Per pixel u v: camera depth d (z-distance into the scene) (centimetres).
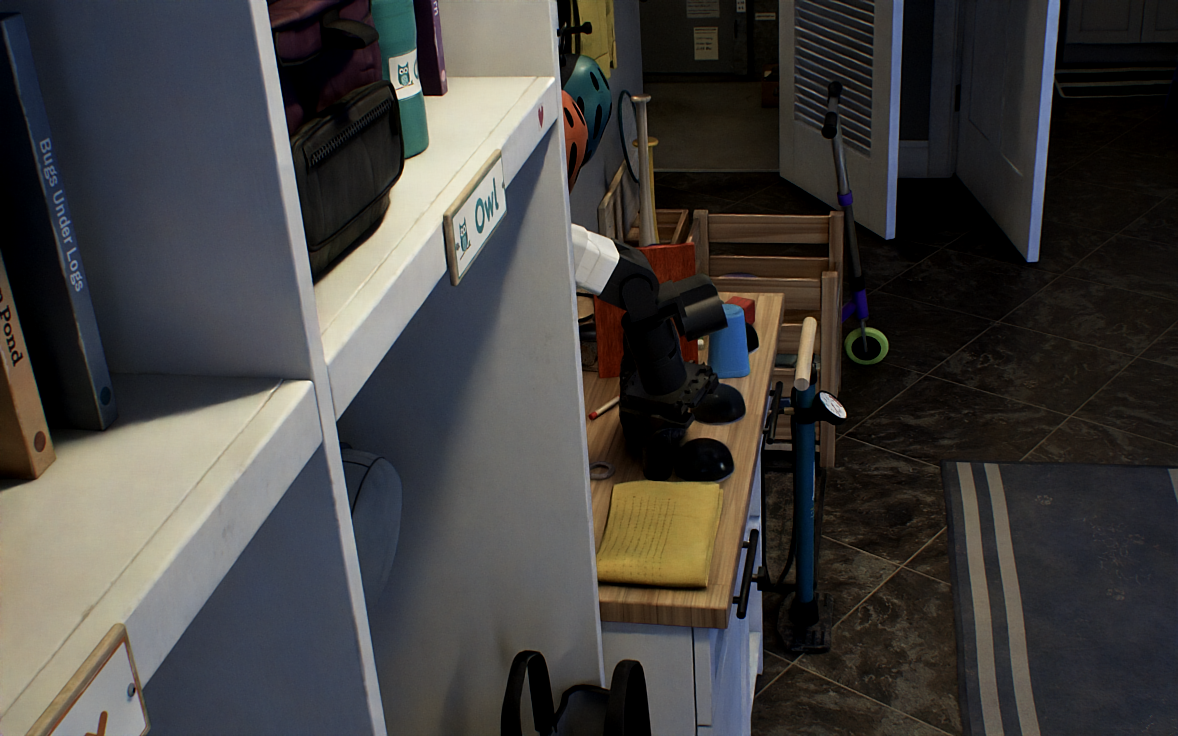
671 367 173.6
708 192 524.6
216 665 89.7
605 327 212.5
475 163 111.1
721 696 180.8
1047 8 411.1
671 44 652.5
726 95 638.1
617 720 142.5
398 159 98.6
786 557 310.1
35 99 67.3
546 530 156.9
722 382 212.8
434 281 99.0
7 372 67.5
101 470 70.7
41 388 73.9
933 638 282.9
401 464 156.4
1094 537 310.3
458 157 112.7
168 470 70.3
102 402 74.0
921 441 352.7
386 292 89.6
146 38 71.1
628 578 166.2
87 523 66.2
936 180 522.0
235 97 71.7
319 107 91.2
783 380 336.1
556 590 160.4
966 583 298.0
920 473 339.1
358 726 89.8
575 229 164.4
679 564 165.7
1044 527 315.0
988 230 475.2
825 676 274.3
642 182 324.8
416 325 148.1
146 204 75.5
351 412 154.5
